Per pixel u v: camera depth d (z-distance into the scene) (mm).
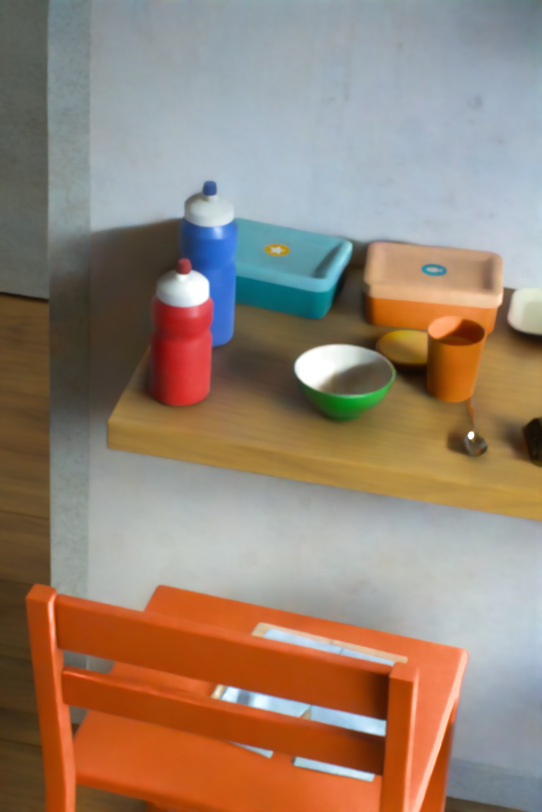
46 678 2135
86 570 3159
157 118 2738
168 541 3100
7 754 3258
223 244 2496
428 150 2676
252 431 2415
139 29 2677
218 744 2333
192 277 2398
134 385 2488
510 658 3074
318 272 2629
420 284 2608
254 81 2680
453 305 2611
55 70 2729
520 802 3200
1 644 3490
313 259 2658
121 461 3042
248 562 3088
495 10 2558
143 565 3135
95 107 2749
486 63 2597
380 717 2043
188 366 2422
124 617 2057
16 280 4472
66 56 2715
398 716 2020
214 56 2674
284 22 2628
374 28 2606
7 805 3161
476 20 2571
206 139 2738
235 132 2724
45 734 2199
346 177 2722
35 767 3237
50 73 2733
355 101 2663
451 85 2623
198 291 2384
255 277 2633
